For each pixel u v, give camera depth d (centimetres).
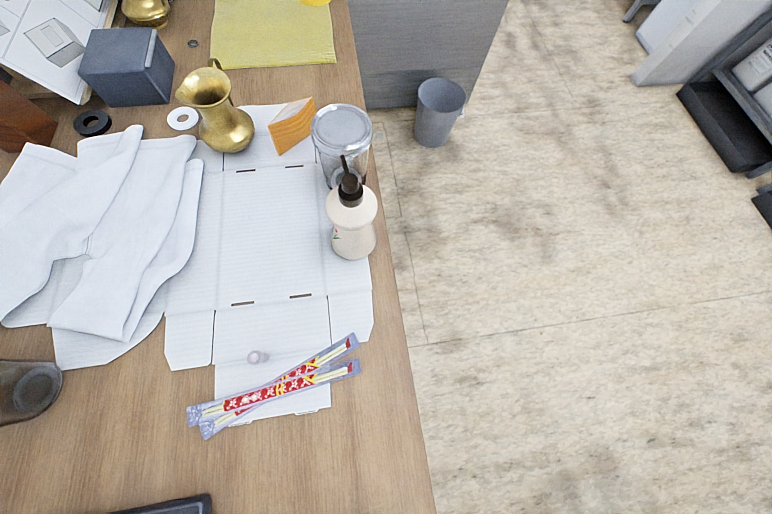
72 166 51.1
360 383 40.9
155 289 41.9
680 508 107.6
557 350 126.7
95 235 46.5
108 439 37.0
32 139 50.0
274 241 47.9
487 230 147.1
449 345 125.2
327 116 41.6
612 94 189.1
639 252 146.8
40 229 42.4
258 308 43.8
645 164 168.5
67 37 55.5
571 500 106.9
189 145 52.6
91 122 55.4
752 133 181.5
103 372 39.8
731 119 185.2
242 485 36.0
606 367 125.1
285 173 53.0
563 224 150.6
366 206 36.2
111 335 39.3
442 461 109.4
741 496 110.0
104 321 39.1
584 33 211.7
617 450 113.6
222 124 48.0
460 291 134.5
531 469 109.9
